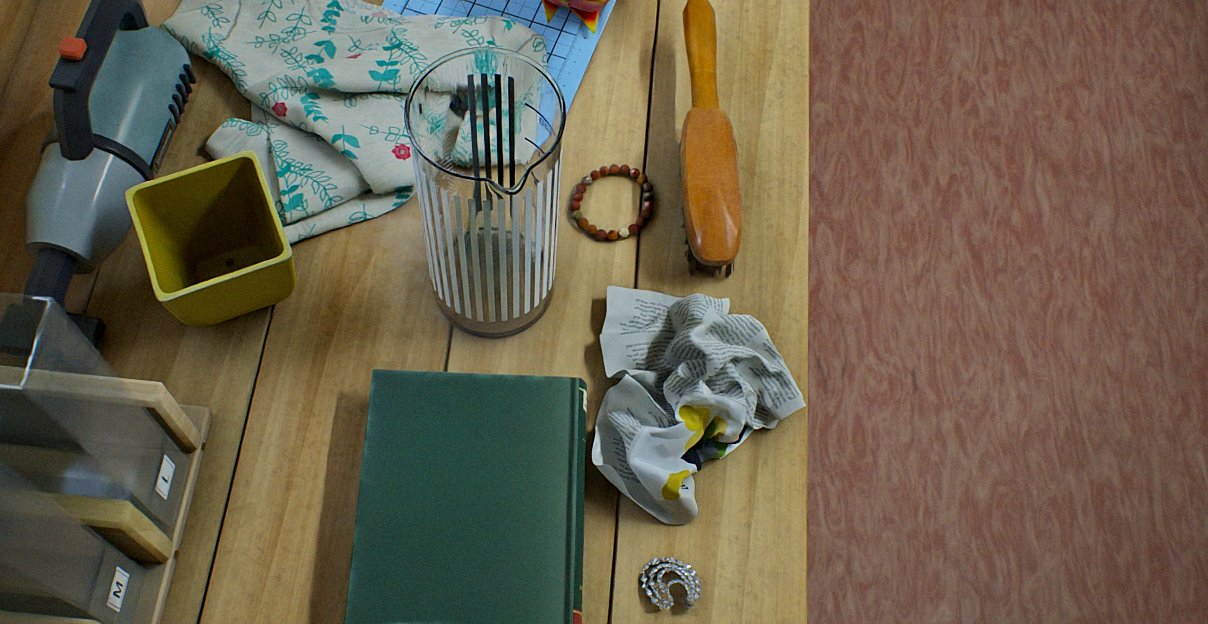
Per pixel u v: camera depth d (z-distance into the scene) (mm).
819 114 2005
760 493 755
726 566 732
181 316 725
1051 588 1653
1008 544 1678
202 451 741
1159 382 1811
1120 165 1994
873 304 1843
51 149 754
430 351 786
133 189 726
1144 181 1981
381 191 819
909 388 1781
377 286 806
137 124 773
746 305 816
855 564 1652
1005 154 1990
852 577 1643
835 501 1692
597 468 756
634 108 887
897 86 2042
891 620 1619
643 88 896
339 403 765
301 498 735
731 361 753
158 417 670
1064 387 1797
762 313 814
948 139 1997
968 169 1971
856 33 2091
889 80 2047
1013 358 1815
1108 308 1865
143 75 784
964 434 1752
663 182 858
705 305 764
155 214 754
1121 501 1718
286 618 701
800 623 718
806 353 802
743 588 726
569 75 894
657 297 811
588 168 860
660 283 820
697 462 741
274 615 702
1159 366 1823
